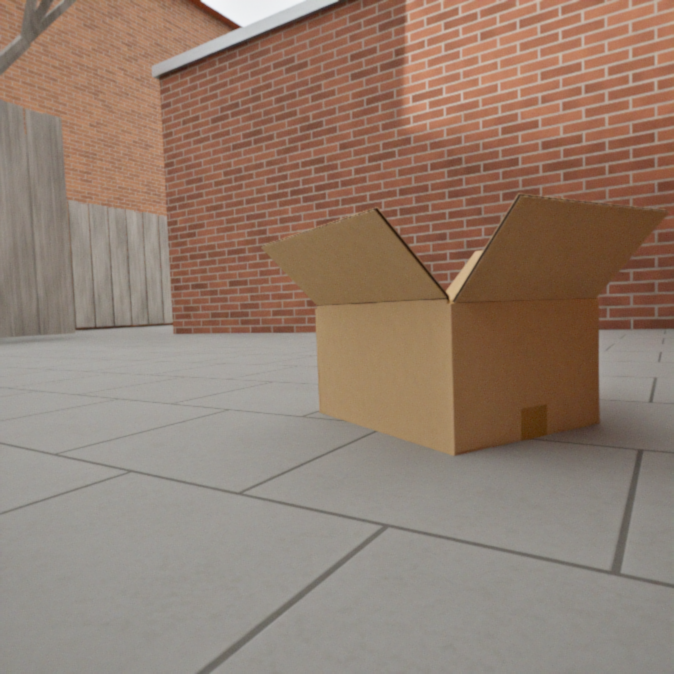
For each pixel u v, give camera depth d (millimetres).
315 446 625
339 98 3587
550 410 639
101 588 315
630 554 332
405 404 634
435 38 3199
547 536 362
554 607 278
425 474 506
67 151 7809
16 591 315
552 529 373
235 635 264
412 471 516
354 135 3544
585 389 672
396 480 491
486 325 582
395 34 3336
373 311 682
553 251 559
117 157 8513
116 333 5557
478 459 548
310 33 3676
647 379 1045
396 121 3374
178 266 4561
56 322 4201
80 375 1512
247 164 4065
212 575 326
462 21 3104
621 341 2006
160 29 9228
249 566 335
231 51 4073
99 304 7563
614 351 1631
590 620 265
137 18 8832
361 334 711
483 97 3069
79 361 2014
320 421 765
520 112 2965
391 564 331
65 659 250
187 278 4511
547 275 590
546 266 575
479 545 353
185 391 1116
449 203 3223
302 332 3892
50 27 7596
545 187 2922
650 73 2623
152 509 441
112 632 270
